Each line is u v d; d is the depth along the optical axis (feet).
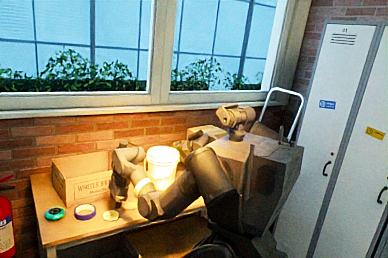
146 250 6.362
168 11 5.822
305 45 7.958
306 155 6.507
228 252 3.380
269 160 2.758
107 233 4.195
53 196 4.650
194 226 7.338
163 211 3.011
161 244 6.592
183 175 2.777
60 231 3.905
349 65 5.520
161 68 6.168
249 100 7.876
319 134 6.187
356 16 6.759
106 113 5.646
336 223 6.034
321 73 6.024
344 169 5.785
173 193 2.869
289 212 7.060
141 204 3.182
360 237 5.631
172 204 2.906
